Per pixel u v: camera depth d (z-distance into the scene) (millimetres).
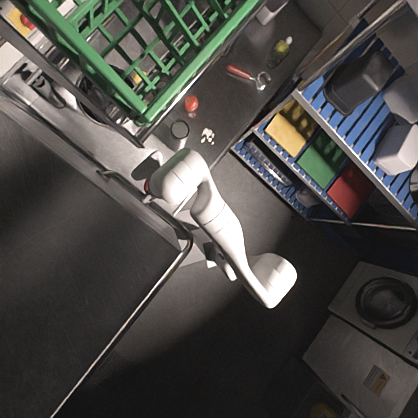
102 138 909
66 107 877
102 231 434
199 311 1947
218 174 1941
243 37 1022
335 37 1022
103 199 433
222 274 1981
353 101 842
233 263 447
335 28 1067
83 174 428
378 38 931
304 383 1852
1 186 396
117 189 667
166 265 463
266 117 1127
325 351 1909
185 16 963
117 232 440
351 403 1501
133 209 511
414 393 1322
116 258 442
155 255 458
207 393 1989
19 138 399
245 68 1029
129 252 446
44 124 853
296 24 1077
